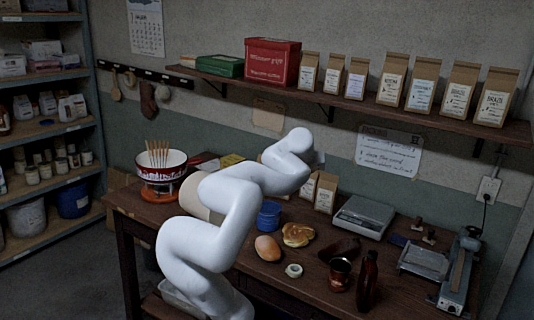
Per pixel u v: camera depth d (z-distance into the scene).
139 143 2.671
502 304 1.702
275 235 1.574
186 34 2.133
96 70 2.653
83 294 2.374
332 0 1.652
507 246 1.612
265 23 1.856
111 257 2.712
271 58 1.609
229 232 0.715
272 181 0.899
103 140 2.851
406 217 1.786
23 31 2.584
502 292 1.676
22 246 2.570
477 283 1.390
